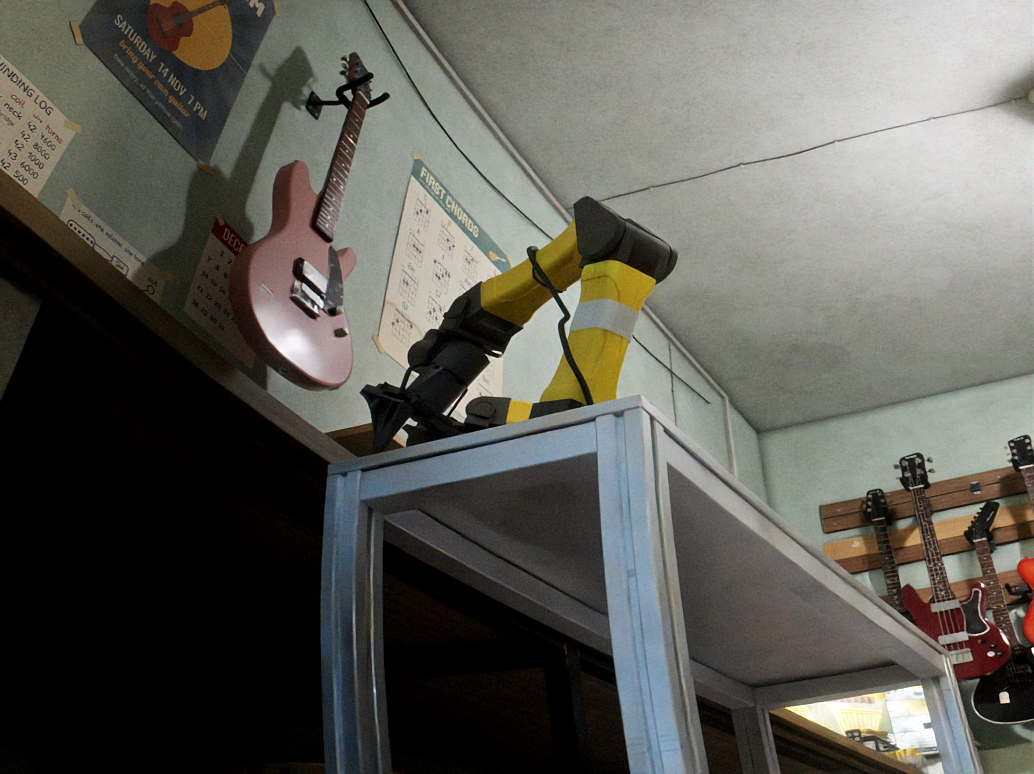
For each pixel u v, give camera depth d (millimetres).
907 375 4670
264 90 2035
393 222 2460
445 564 1029
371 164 2430
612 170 3449
